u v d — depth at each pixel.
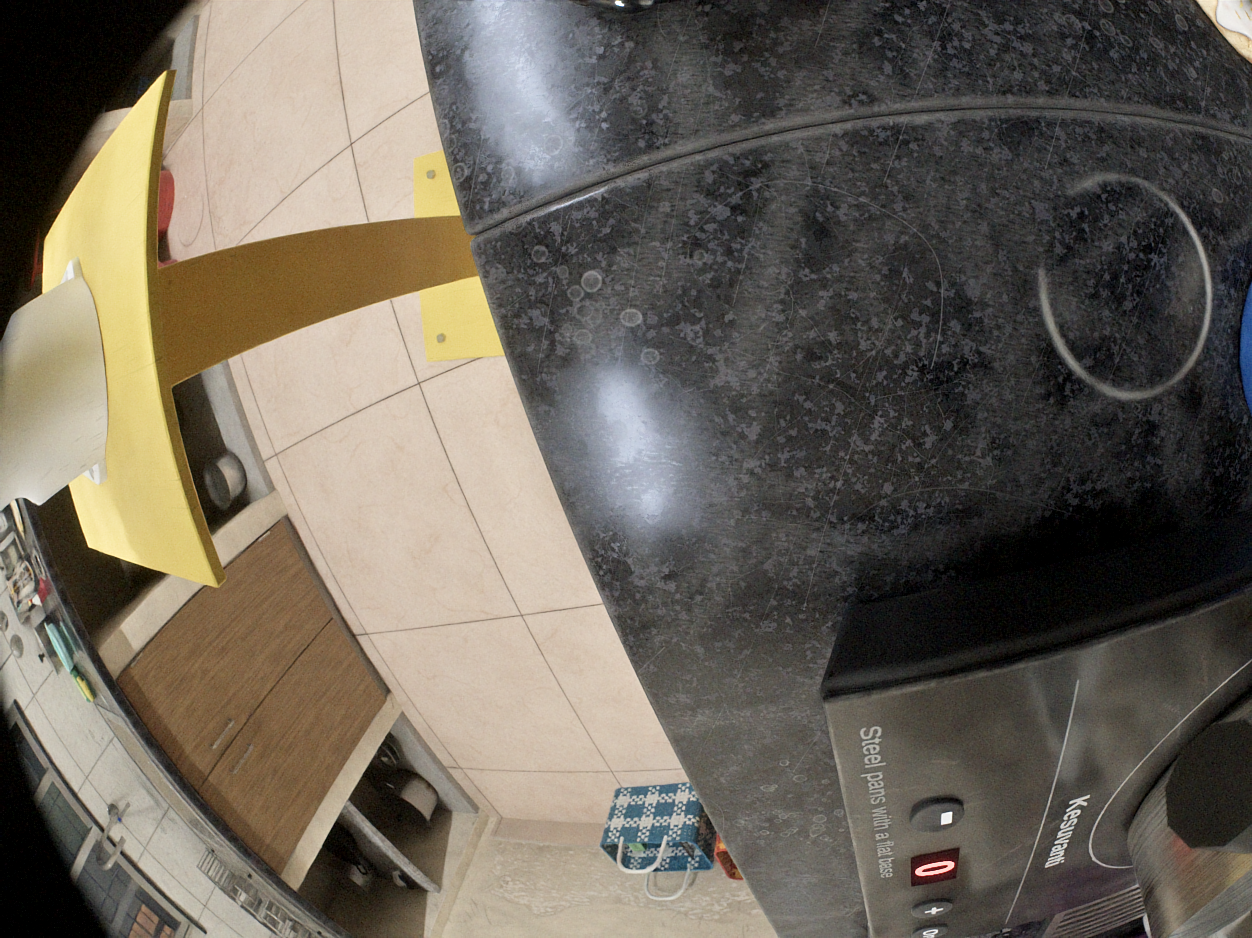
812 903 0.374
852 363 0.190
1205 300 0.153
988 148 0.147
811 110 0.150
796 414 0.201
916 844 0.220
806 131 0.154
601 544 0.234
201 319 0.288
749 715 0.272
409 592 1.384
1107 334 0.170
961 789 0.198
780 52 0.140
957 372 0.186
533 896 1.545
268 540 1.214
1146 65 0.111
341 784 1.273
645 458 0.215
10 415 0.093
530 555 1.276
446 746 1.705
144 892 0.660
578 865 1.648
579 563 1.270
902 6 0.124
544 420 0.211
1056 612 0.175
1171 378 0.172
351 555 1.355
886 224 0.166
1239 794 0.054
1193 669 0.162
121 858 0.631
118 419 0.200
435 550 1.305
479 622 1.397
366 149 0.849
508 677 1.481
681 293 0.185
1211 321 0.156
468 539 1.276
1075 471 0.196
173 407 0.202
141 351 0.176
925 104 0.143
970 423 0.194
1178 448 0.184
